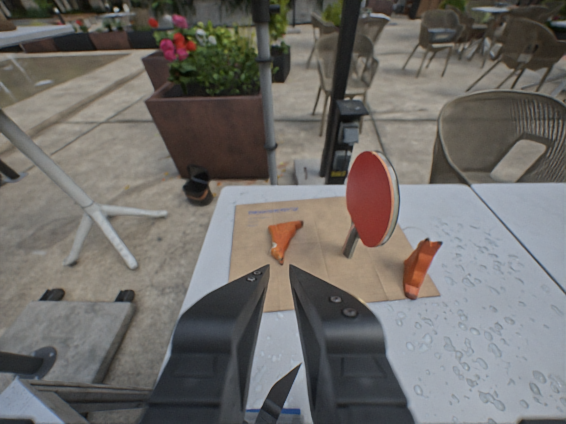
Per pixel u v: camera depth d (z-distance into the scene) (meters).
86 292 1.198
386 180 0.272
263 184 1.802
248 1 8.582
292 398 0.310
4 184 1.925
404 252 0.465
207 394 0.053
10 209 1.693
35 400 0.352
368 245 0.344
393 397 0.053
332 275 0.434
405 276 0.413
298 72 4.089
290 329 0.372
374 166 0.299
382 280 0.423
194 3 8.660
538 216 0.527
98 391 0.497
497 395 0.304
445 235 0.497
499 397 0.303
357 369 0.059
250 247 0.487
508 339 0.351
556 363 0.327
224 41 2.015
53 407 0.353
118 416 0.842
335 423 0.052
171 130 1.518
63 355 0.920
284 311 0.393
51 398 0.377
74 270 1.297
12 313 1.132
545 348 0.341
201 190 1.717
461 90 3.148
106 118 2.876
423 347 0.347
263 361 0.342
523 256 0.454
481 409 0.295
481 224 0.516
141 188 1.820
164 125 1.492
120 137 2.481
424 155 2.018
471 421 0.288
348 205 0.413
